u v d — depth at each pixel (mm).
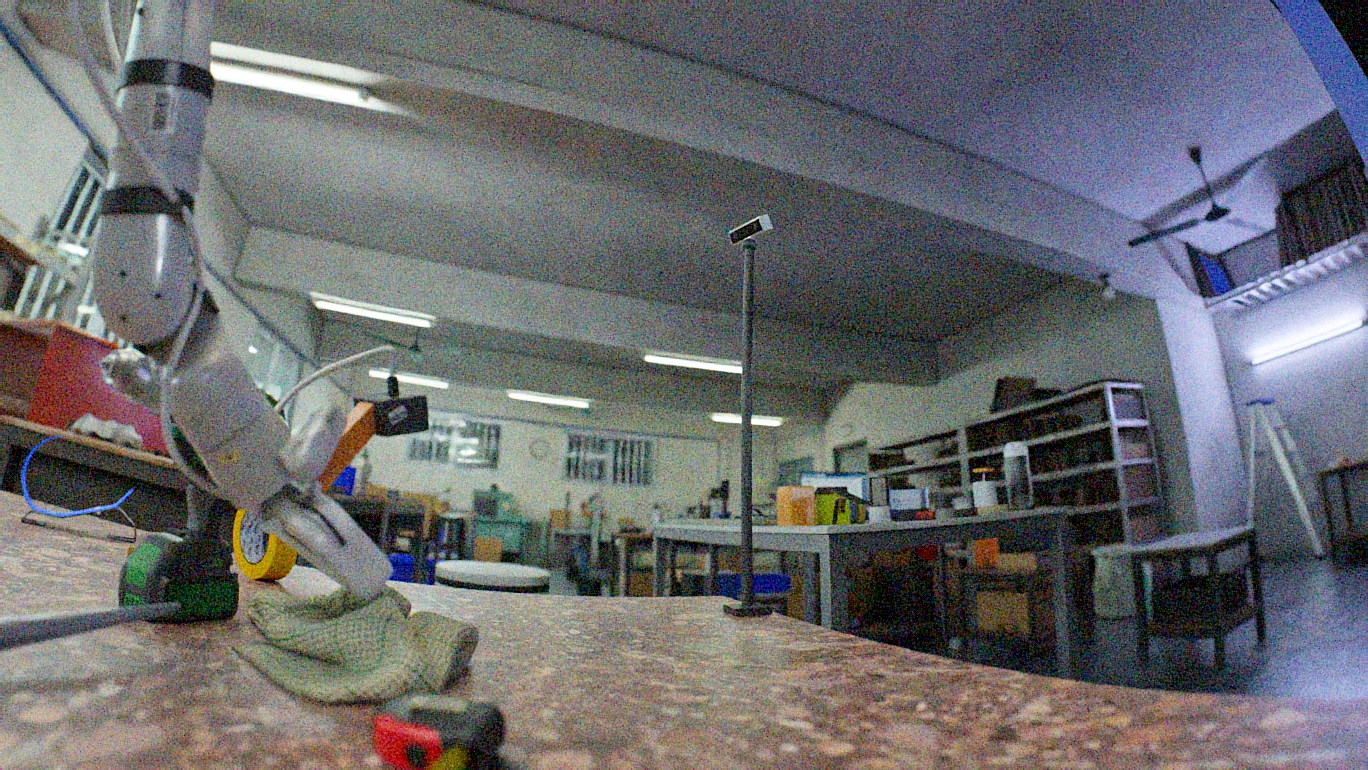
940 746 273
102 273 210
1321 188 3942
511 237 4720
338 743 192
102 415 1104
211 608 307
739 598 4703
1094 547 4091
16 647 113
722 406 9138
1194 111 3345
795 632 655
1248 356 4939
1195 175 4046
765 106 3104
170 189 244
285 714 201
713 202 4343
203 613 295
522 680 376
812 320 6785
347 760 178
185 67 249
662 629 654
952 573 3703
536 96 2460
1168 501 4324
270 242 4246
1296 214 4140
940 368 7510
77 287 1641
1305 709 202
